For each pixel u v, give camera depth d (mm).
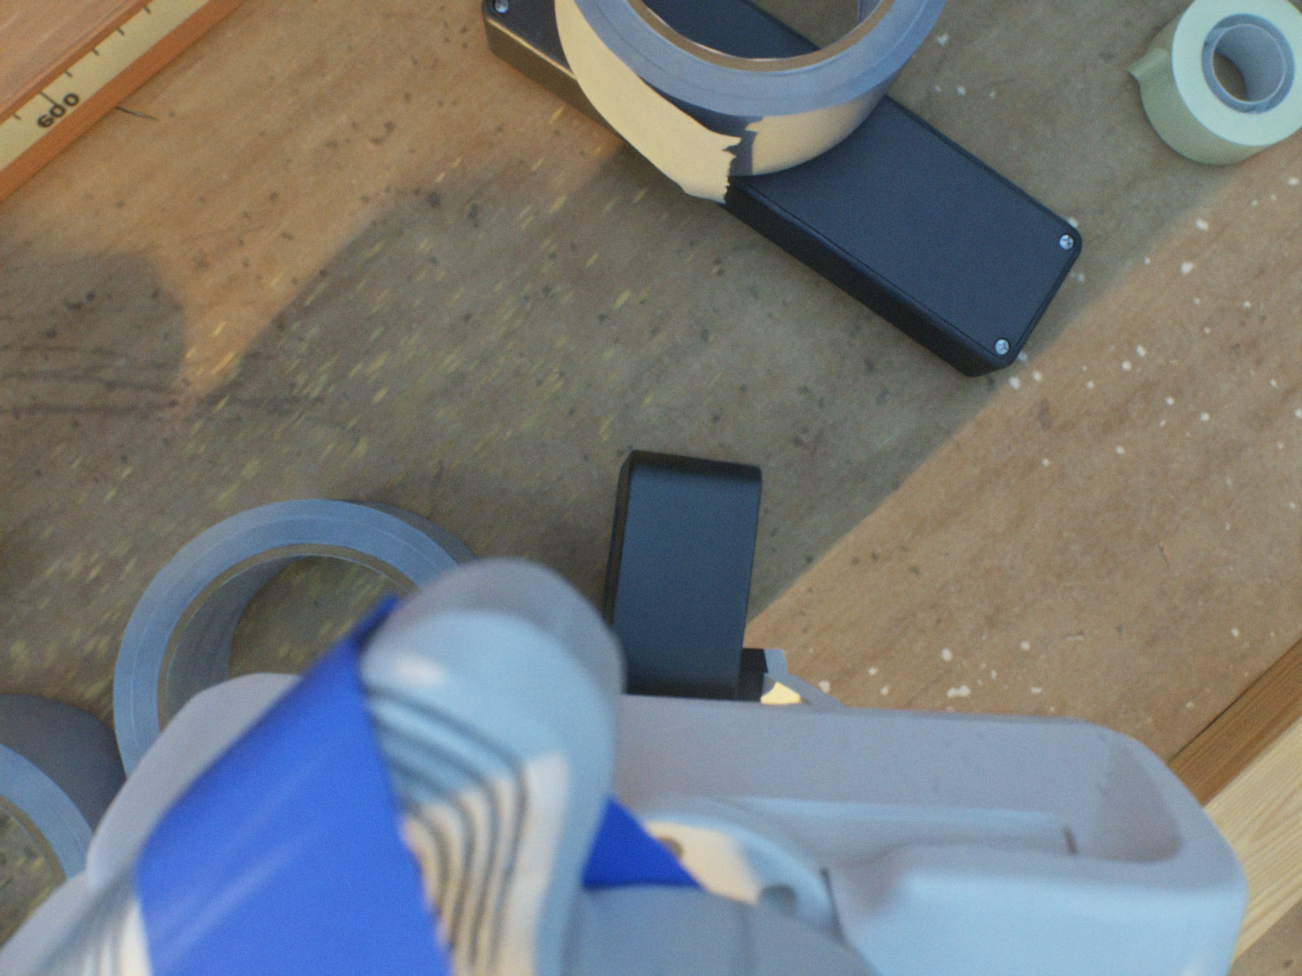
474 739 86
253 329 305
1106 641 321
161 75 304
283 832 86
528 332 310
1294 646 325
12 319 300
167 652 258
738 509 227
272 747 91
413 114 309
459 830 90
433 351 308
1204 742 317
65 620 300
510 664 86
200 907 89
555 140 312
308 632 305
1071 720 200
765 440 315
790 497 315
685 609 226
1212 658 324
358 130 308
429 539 262
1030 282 294
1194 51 305
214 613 275
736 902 115
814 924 144
